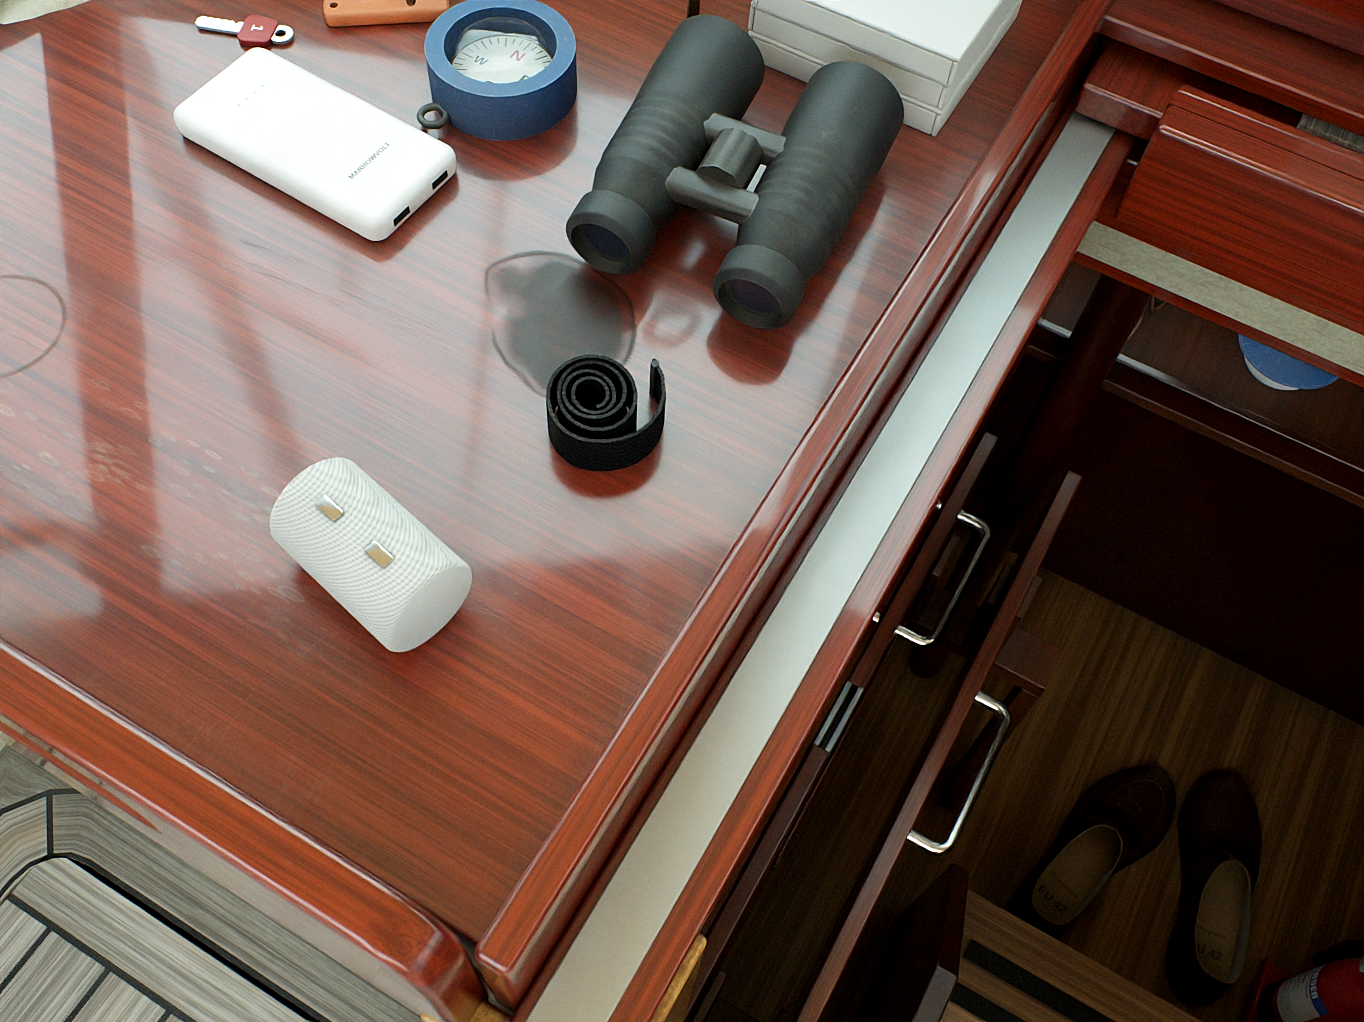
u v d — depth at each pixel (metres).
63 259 0.621
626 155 0.610
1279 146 0.693
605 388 0.565
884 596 0.600
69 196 0.642
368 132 0.652
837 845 1.549
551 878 0.464
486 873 0.478
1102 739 1.635
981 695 1.079
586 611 0.536
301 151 0.643
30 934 0.886
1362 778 1.624
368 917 0.425
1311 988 1.330
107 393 0.581
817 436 0.570
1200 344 1.187
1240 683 1.685
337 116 0.657
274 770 0.495
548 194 0.657
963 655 1.266
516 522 0.556
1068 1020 1.230
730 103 0.642
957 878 1.231
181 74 0.690
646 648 0.528
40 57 0.692
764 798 0.545
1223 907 1.511
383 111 0.663
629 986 0.503
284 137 0.647
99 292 0.611
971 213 0.644
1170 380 1.125
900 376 0.664
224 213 0.640
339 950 0.479
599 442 0.551
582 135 0.680
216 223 0.637
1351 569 1.454
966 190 0.653
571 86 0.678
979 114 0.702
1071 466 1.570
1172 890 1.539
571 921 0.516
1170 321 1.200
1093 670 1.685
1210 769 1.621
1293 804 1.602
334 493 0.505
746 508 0.565
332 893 0.428
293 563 0.541
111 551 0.540
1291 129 0.700
